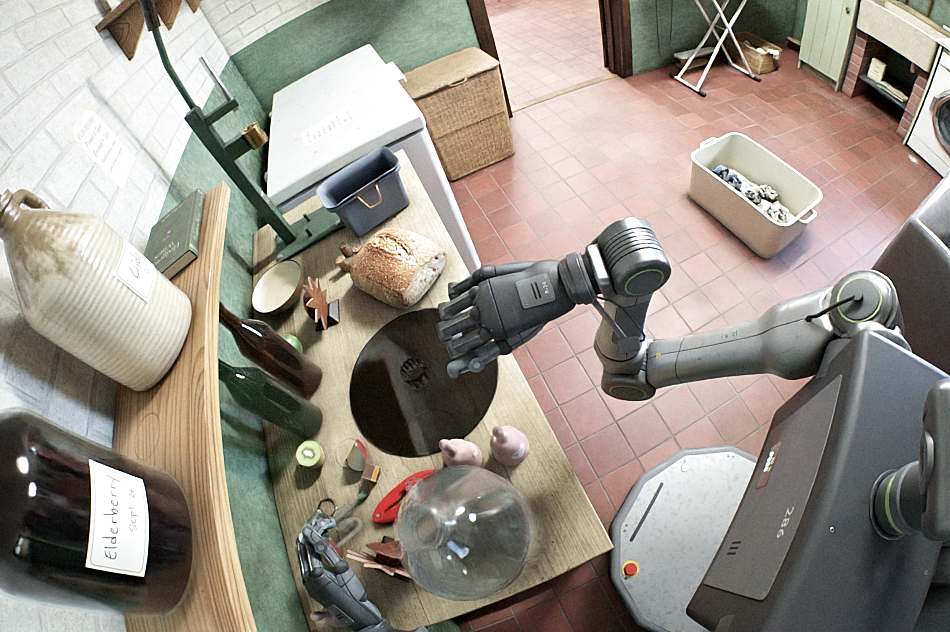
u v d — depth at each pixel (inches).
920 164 63.57
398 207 39.89
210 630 9.85
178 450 13.97
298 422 30.88
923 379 11.00
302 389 32.38
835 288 16.91
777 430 19.83
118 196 21.81
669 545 37.51
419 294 32.81
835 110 78.21
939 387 5.81
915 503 7.40
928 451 5.55
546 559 22.40
